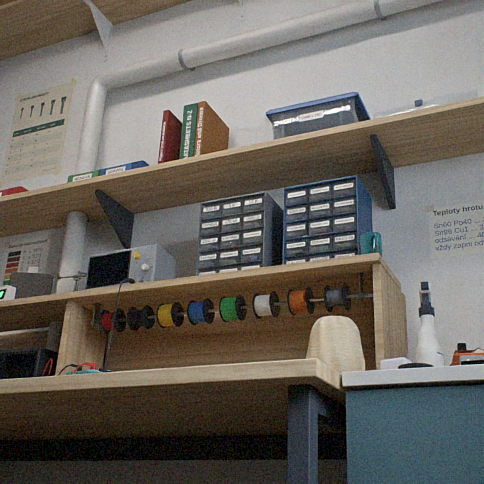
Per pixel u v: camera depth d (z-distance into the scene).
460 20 2.033
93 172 2.127
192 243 2.136
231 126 2.254
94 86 2.483
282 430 1.642
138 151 2.391
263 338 1.881
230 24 2.442
